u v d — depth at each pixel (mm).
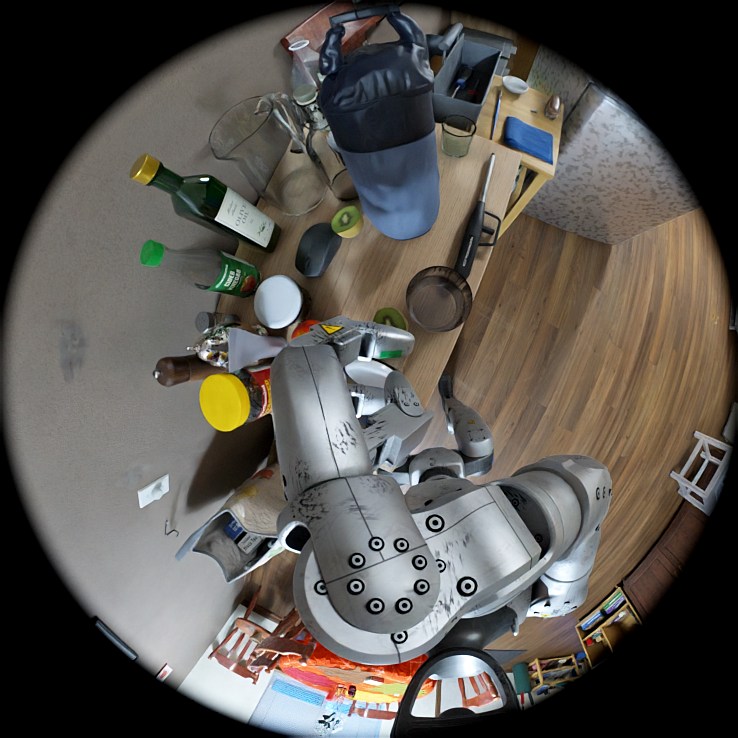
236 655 1216
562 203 796
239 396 301
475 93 342
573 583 147
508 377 1199
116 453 352
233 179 384
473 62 313
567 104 358
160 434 482
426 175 234
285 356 123
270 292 366
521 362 1177
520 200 532
